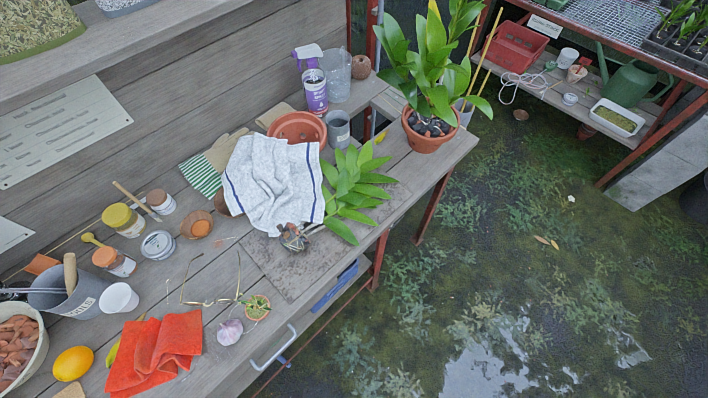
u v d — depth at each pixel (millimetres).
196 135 967
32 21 495
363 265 1434
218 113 974
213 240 862
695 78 1336
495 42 1929
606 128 1741
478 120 2258
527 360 1477
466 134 1059
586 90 1823
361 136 2180
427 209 1520
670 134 2192
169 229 879
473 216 1863
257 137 877
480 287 1650
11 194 713
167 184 955
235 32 853
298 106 1125
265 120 1057
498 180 1991
